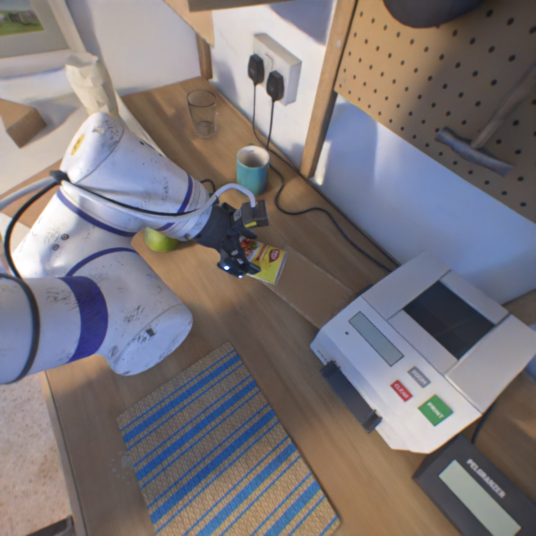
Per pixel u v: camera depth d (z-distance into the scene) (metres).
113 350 0.302
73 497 0.431
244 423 0.477
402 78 0.471
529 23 0.345
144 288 0.330
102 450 0.457
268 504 0.430
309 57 0.645
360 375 0.428
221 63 0.947
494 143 0.413
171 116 0.909
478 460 0.432
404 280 0.466
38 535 0.895
